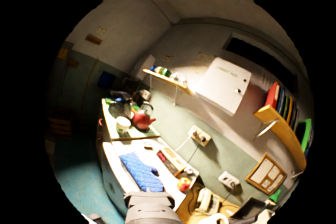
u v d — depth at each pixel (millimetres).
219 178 506
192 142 682
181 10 738
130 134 539
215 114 627
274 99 262
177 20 1035
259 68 447
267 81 411
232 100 463
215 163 571
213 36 682
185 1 447
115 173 247
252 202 198
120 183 224
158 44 1117
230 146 541
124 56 978
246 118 508
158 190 275
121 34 657
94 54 544
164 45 1033
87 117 929
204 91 554
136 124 643
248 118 500
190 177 500
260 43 387
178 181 379
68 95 439
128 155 363
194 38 802
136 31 789
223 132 582
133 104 927
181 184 349
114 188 266
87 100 825
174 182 396
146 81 1051
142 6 403
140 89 1087
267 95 376
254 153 435
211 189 534
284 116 213
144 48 1139
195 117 698
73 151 415
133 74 995
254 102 483
